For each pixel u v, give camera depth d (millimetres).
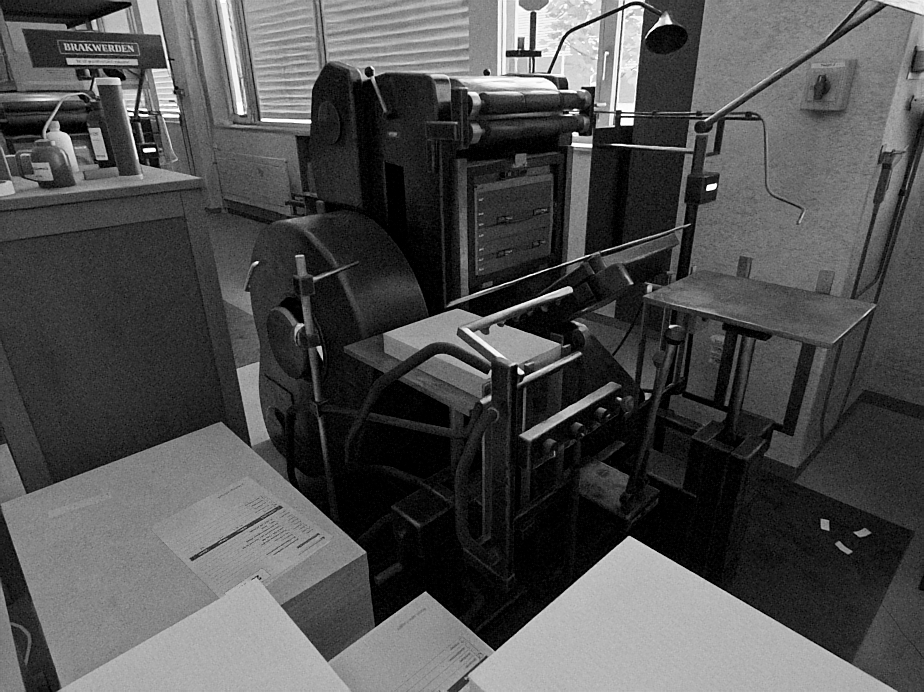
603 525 1658
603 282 1186
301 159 4412
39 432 1415
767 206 1800
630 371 2802
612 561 583
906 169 1832
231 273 4479
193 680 660
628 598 540
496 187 1497
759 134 1757
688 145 1921
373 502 1932
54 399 1417
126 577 1089
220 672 668
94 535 1195
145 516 1246
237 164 6034
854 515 1832
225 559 1124
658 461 1613
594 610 528
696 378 2150
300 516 1234
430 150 1369
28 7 4136
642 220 2198
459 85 1381
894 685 1316
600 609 529
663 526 1579
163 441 1636
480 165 1439
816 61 1543
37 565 1121
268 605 755
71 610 1020
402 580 1519
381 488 2000
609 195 1813
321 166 1690
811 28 1587
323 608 1097
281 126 5697
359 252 1459
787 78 1662
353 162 1568
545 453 902
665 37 1488
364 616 1190
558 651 490
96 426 1502
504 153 1536
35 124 2833
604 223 1838
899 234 2059
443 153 1382
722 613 523
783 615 1491
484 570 1050
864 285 1902
